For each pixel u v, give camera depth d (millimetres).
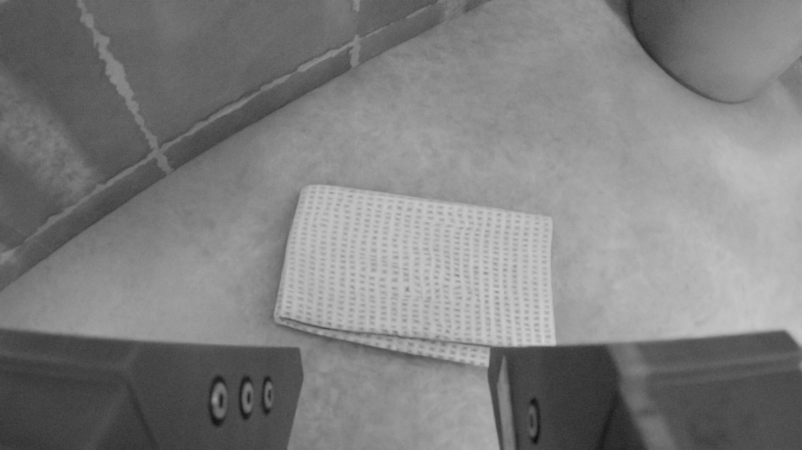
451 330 196
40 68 130
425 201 213
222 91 202
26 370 51
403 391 199
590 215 239
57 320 189
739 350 53
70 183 177
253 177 225
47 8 117
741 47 235
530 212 236
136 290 199
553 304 220
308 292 191
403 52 262
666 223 243
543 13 287
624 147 257
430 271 204
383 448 190
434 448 192
